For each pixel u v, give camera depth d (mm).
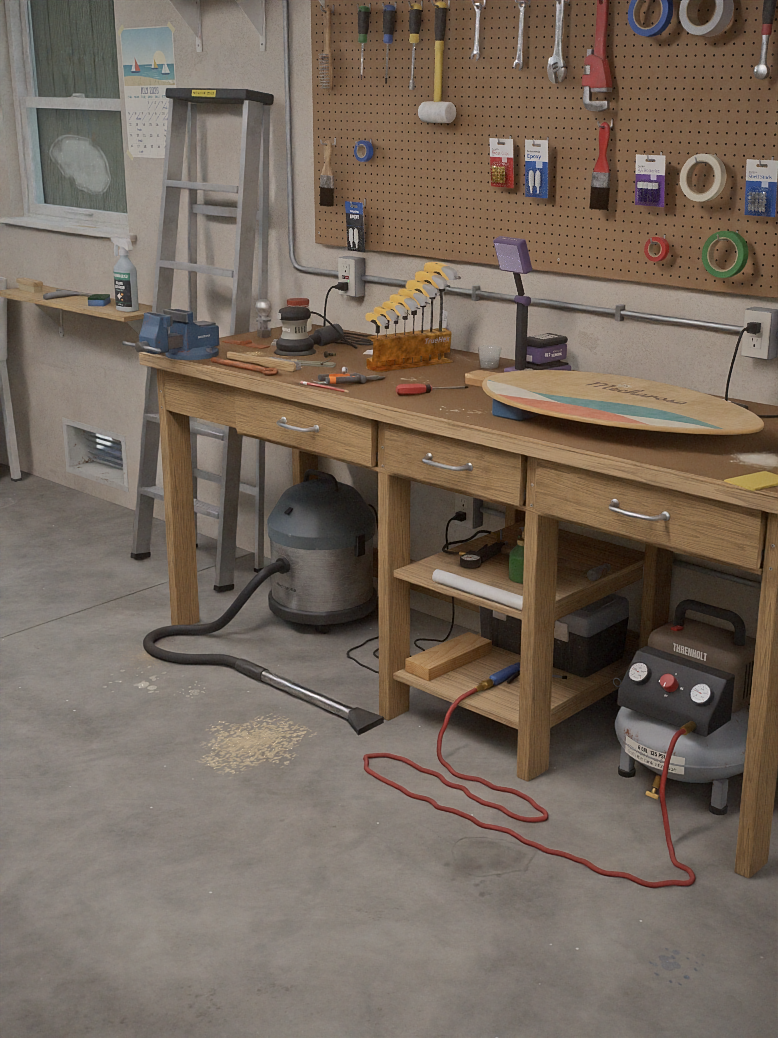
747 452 2893
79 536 5060
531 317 3758
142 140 4767
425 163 3860
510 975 2602
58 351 5470
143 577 4648
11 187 5438
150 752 3453
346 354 3902
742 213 3217
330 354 3860
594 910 2803
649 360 3523
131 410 5213
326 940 2706
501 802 3215
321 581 4089
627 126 3377
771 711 2803
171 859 2984
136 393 5163
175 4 4333
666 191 3344
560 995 2546
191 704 3714
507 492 3102
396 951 2672
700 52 3194
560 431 3064
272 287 4478
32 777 3332
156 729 3573
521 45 3492
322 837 3069
